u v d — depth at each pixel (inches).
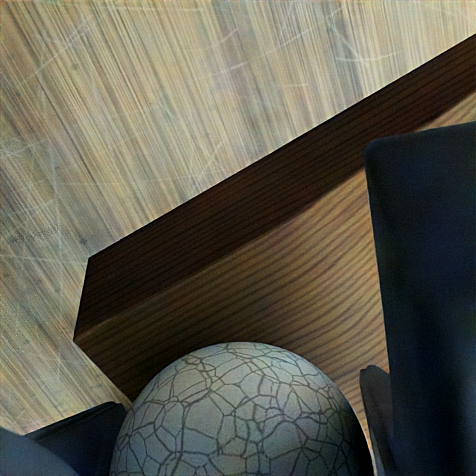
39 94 9.12
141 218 10.52
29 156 9.59
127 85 9.28
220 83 9.53
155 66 9.21
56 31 8.71
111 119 9.51
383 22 9.51
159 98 9.47
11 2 8.42
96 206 10.25
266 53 9.41
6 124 9.26
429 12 9.56
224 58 9.33
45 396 12.24
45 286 10.89
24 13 8.52
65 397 12.35
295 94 9.85
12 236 10.26
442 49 9.92
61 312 11.25
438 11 9.58
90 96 9.27
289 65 9.58
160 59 9.17
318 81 9.81
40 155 9.61
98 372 12.17
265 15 9.12
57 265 10.71
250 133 10.06
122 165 9.94
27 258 10.53
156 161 10.02
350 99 10.08
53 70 8.98
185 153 10.04
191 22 8.97
